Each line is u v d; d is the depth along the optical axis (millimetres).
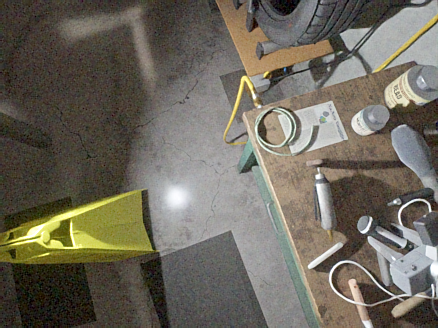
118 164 1562
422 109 707
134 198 1299
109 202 956
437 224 347
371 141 685
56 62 1725
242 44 1001
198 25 1786
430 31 666
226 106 1647
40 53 1743
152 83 1683
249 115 700
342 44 1070
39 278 1397
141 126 1617
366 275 608
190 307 1373
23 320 1349
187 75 1696
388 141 685
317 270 612
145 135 1604
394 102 675
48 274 1403
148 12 1814
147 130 1611
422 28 664
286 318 1370
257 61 984
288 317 1371
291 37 733
